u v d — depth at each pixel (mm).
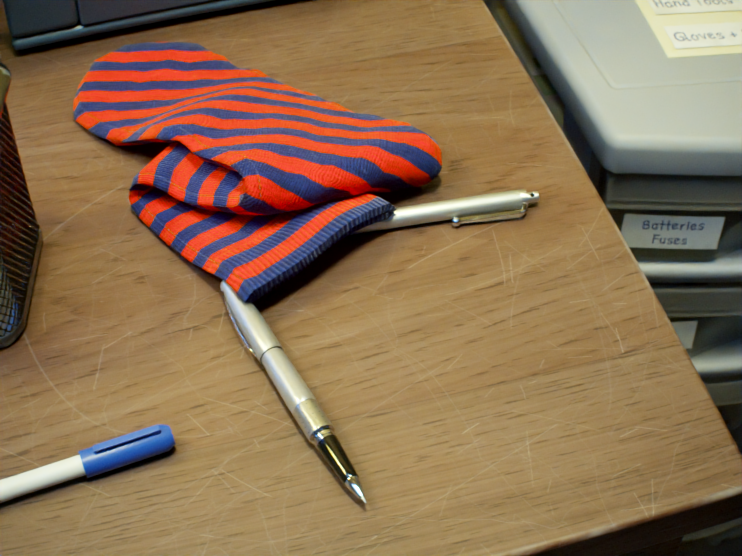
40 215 568
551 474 461
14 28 645
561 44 793
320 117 578
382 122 578
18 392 493
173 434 477
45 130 614
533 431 476
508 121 610
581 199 569
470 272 537
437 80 634
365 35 664
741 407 1088
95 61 642
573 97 770
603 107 745
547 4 827
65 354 507
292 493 457
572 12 821
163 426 467
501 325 515
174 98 614
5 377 498
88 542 442
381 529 446
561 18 815
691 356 889
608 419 479
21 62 658
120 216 566
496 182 578
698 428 474
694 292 911
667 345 505
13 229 505
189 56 641
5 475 463
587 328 513
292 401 476
